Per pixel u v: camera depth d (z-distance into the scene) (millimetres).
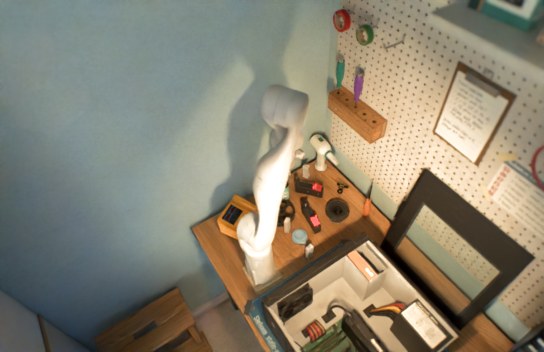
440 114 1039
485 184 1019
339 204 1535
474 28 673
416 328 1085
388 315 1214
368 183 1584
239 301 1349
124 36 949
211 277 1970
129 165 1215
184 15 1001
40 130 980
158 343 1584
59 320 1507
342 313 1277
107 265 1460
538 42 636
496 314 1260
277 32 1208
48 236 1212
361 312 1275
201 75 1152
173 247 1623
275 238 1501
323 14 1266
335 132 1576
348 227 1514
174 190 1405
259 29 1162
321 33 1316
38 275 1293
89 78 966
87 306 1550
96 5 868
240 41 1152
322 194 1597
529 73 607
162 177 1329
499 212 1021
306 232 1511
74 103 985
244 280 1398
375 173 1459
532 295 1053
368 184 1588
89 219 1263
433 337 1067
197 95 1191
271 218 1088
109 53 954
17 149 977
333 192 1626
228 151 1434
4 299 1204
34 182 1064
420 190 1234
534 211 923
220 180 1516
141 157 1222
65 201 1164
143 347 1577
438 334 1071
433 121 1077
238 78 1239
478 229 1099
